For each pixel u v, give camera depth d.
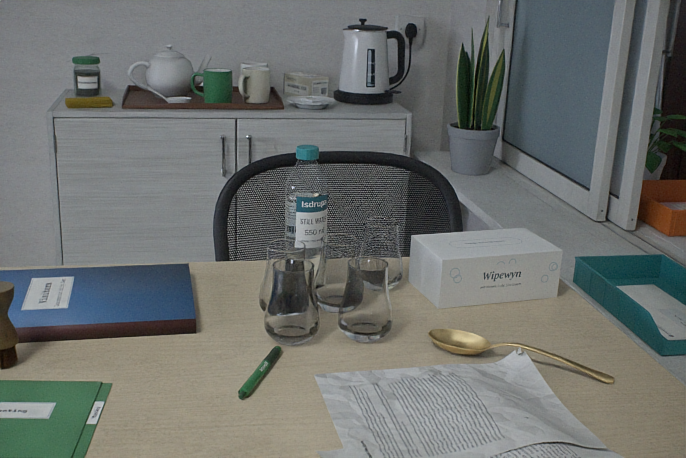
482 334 1.173
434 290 1.262
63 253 2.339
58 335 1.104
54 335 1.103
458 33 2.664
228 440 0.895
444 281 1.242
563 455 0.869
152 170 2.311
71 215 2.311
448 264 1.235
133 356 1.072
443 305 1.254
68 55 2.577
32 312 1.137
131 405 0.957
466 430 0.911
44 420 0.913
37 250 2.744
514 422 0.910
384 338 1.150
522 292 1.291
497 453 0.872
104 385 0.996
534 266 1.283
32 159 2.653
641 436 0.933
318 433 0.914
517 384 1.036
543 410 0.974
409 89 2.792
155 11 2.582
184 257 2.402
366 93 2.493
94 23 2.562
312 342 1.130
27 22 2.529
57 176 2.285
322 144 2.370
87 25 2.561
